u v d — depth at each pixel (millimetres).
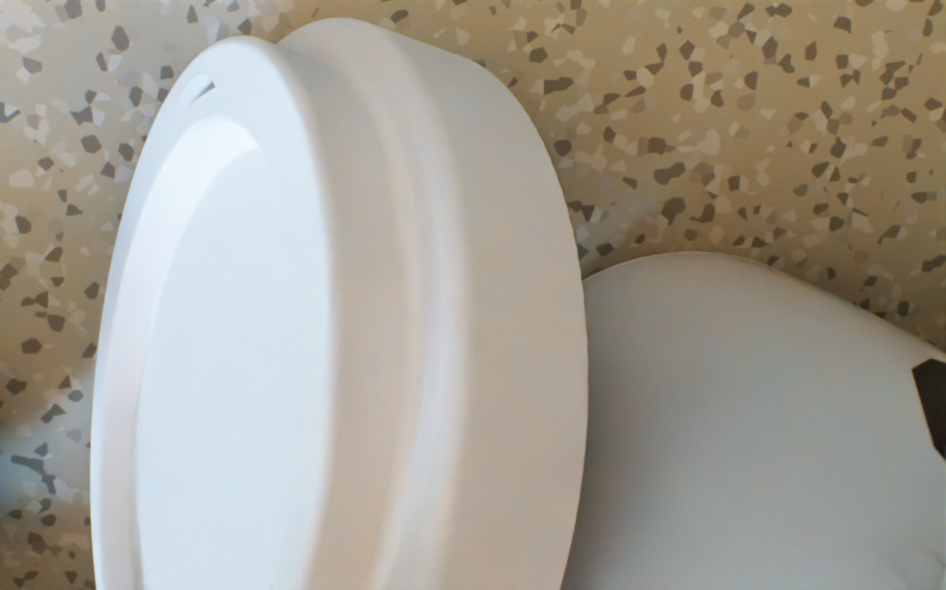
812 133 173
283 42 135
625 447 117
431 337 94
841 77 171
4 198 167
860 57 170
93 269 172
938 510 88
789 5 166
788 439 104
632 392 127
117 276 152
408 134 103
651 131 171
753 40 168
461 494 90
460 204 96
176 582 130
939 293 184
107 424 152
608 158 172
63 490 184
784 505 95
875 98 172
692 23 166
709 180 174
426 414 93
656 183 174
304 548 92
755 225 178
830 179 176
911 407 106
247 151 129
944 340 187
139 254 149
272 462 110
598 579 102
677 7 165
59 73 161
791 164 175
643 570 98
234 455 120
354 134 104
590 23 165
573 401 97
